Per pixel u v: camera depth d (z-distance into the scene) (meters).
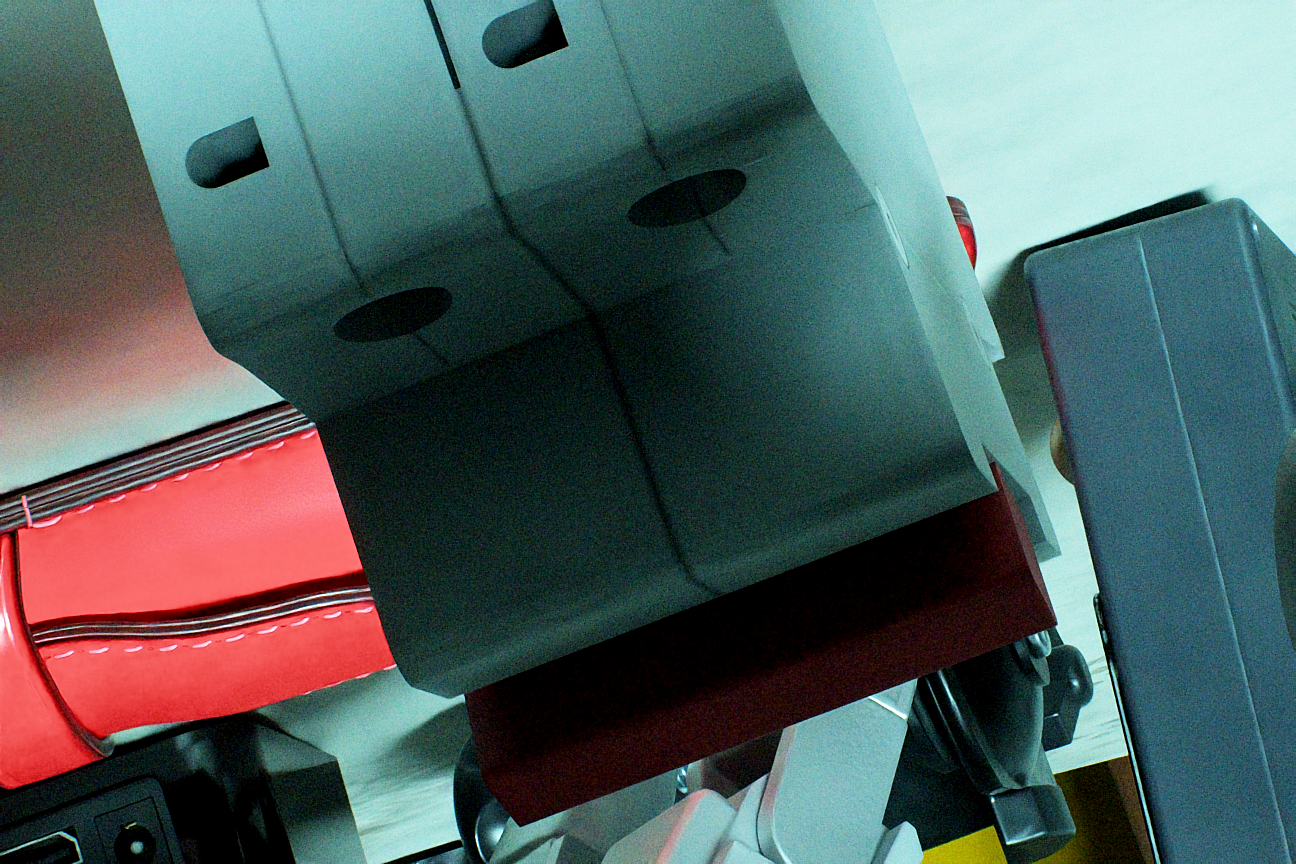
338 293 0.210
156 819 0.562
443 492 0.225
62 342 0.368
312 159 0.210
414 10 0.211
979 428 0.233
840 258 0.222
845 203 0.221
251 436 0.412
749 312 0.223
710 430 0.222
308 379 0.220
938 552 0.232
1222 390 0.450
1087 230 0.465
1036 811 0.589
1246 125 0.443
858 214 0.222
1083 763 1.050
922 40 0.369
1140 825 1.207
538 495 0.223
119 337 0.373
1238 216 0.453
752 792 0.436
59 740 0.425
